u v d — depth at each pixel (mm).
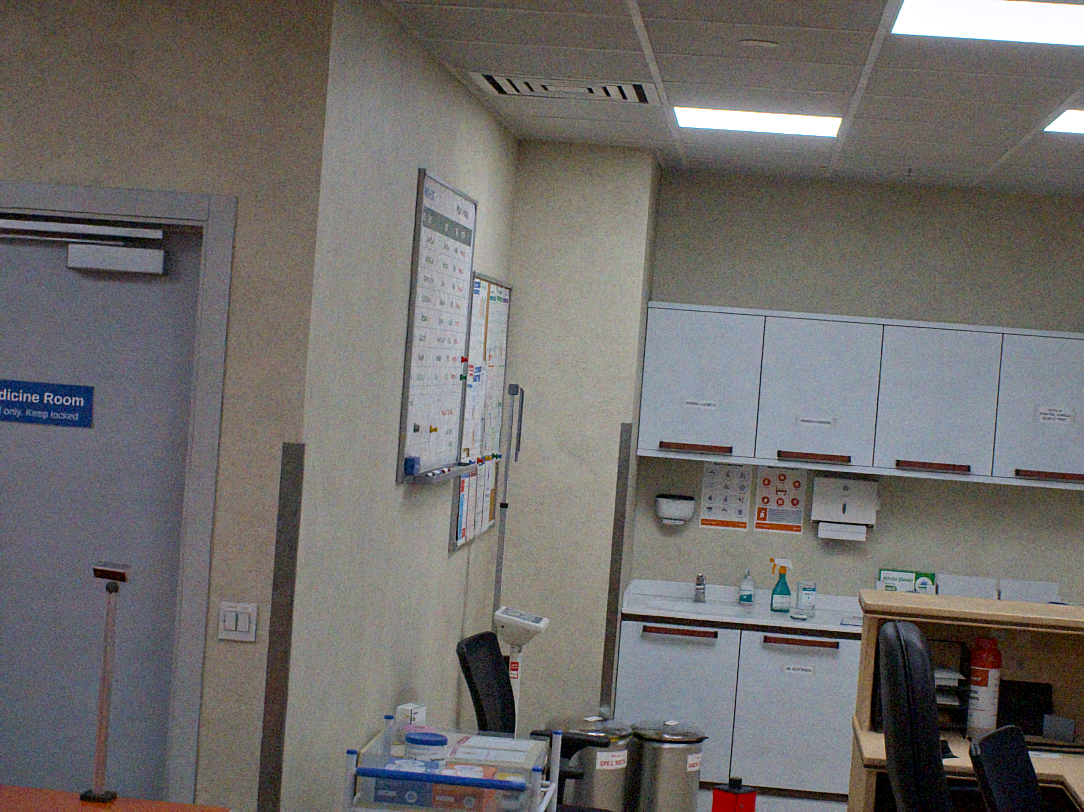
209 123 4950
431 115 6448
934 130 7378
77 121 4980
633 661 8996
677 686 8980
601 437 8704
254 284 4946
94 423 5095
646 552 9575
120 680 5098
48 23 4983
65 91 4981
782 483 9512
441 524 7342
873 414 9125
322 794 5533
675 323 9199
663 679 8986
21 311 5108
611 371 8697
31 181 4992
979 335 9078
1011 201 9401
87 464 5098
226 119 4946
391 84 5737
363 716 6067
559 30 5773
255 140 4941
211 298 4948
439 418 7009
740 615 9033
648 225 8801
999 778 5356
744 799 4425
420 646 7069
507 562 8748
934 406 9100
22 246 5105
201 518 4957
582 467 8714
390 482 6222
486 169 7795
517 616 7998
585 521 8716
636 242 8679
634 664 8996
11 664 5123
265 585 4954
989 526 9431
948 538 9449
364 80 5357
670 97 7032
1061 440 9052
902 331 9108
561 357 8715
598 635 8717
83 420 5094
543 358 8722
